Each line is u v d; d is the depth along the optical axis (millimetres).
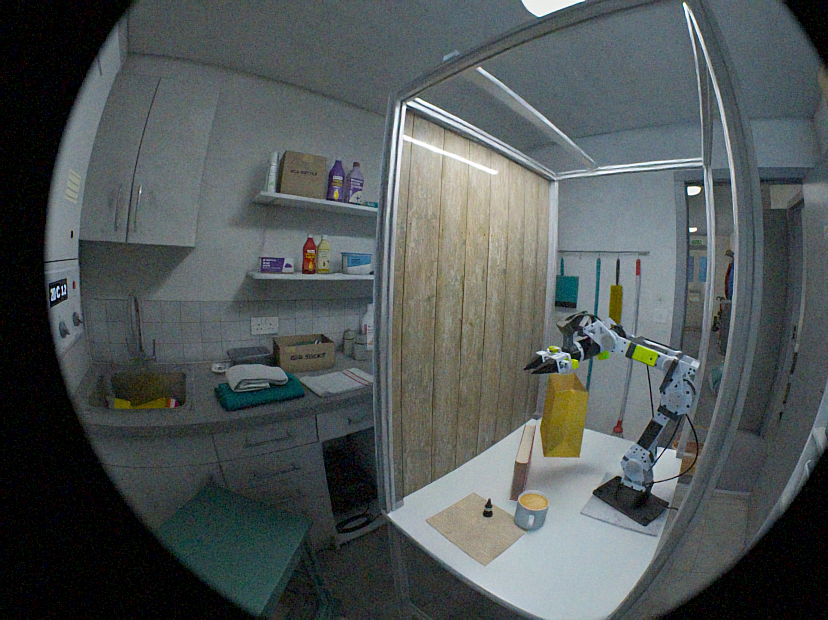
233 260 1245
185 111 816
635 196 1755
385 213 642
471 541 547
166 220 812
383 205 657
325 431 1019
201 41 858
